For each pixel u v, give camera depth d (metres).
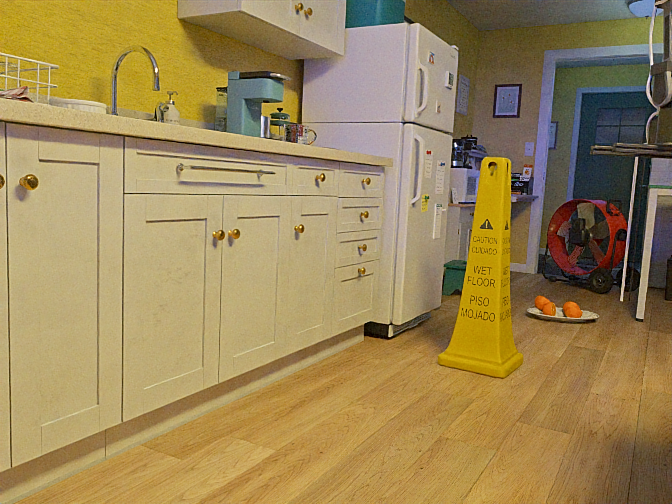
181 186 1.648
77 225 1.379
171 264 1.655
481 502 1.472
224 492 1.459
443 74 3.096
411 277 2.982
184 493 1.445
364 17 3.048
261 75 2.275
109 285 1.467
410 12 4.309
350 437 1.812
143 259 1.553
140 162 1.522
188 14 2.309
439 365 2.597
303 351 2.451
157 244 1.602
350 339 2.824
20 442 1.298
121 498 1.409
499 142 5.798
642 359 2.858
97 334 1.458
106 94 2.085
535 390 2.331
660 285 5.147
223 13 2.241
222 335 1.871
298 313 2.278
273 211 2.048
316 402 2.087
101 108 1.420
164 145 1.578
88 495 1.415
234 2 2.197
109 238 1.453
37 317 1.304
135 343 1.558
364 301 2.787
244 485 1.497
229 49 2.627
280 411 1.989
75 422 1.419
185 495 1.436
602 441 1.877
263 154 1.966
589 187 7.282
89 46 2.006
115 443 1.615
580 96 7.232
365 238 2.712
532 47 5.580
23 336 1.279
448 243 4.657
